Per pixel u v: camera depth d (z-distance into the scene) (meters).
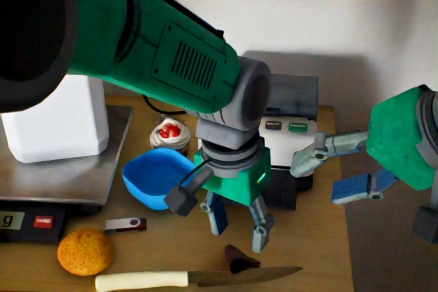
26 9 0.299
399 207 1.280
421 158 0.502
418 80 1.092
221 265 0.830
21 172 0.921
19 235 0.850
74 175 0.916
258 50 1.083
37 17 0.306
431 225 0.472
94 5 0.376
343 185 0.611
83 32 0.369
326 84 1.114
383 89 1.110
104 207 0.919
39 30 0.308
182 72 0.488
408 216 1.293
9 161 0.941
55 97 0.876
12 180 0.906
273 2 1.026
